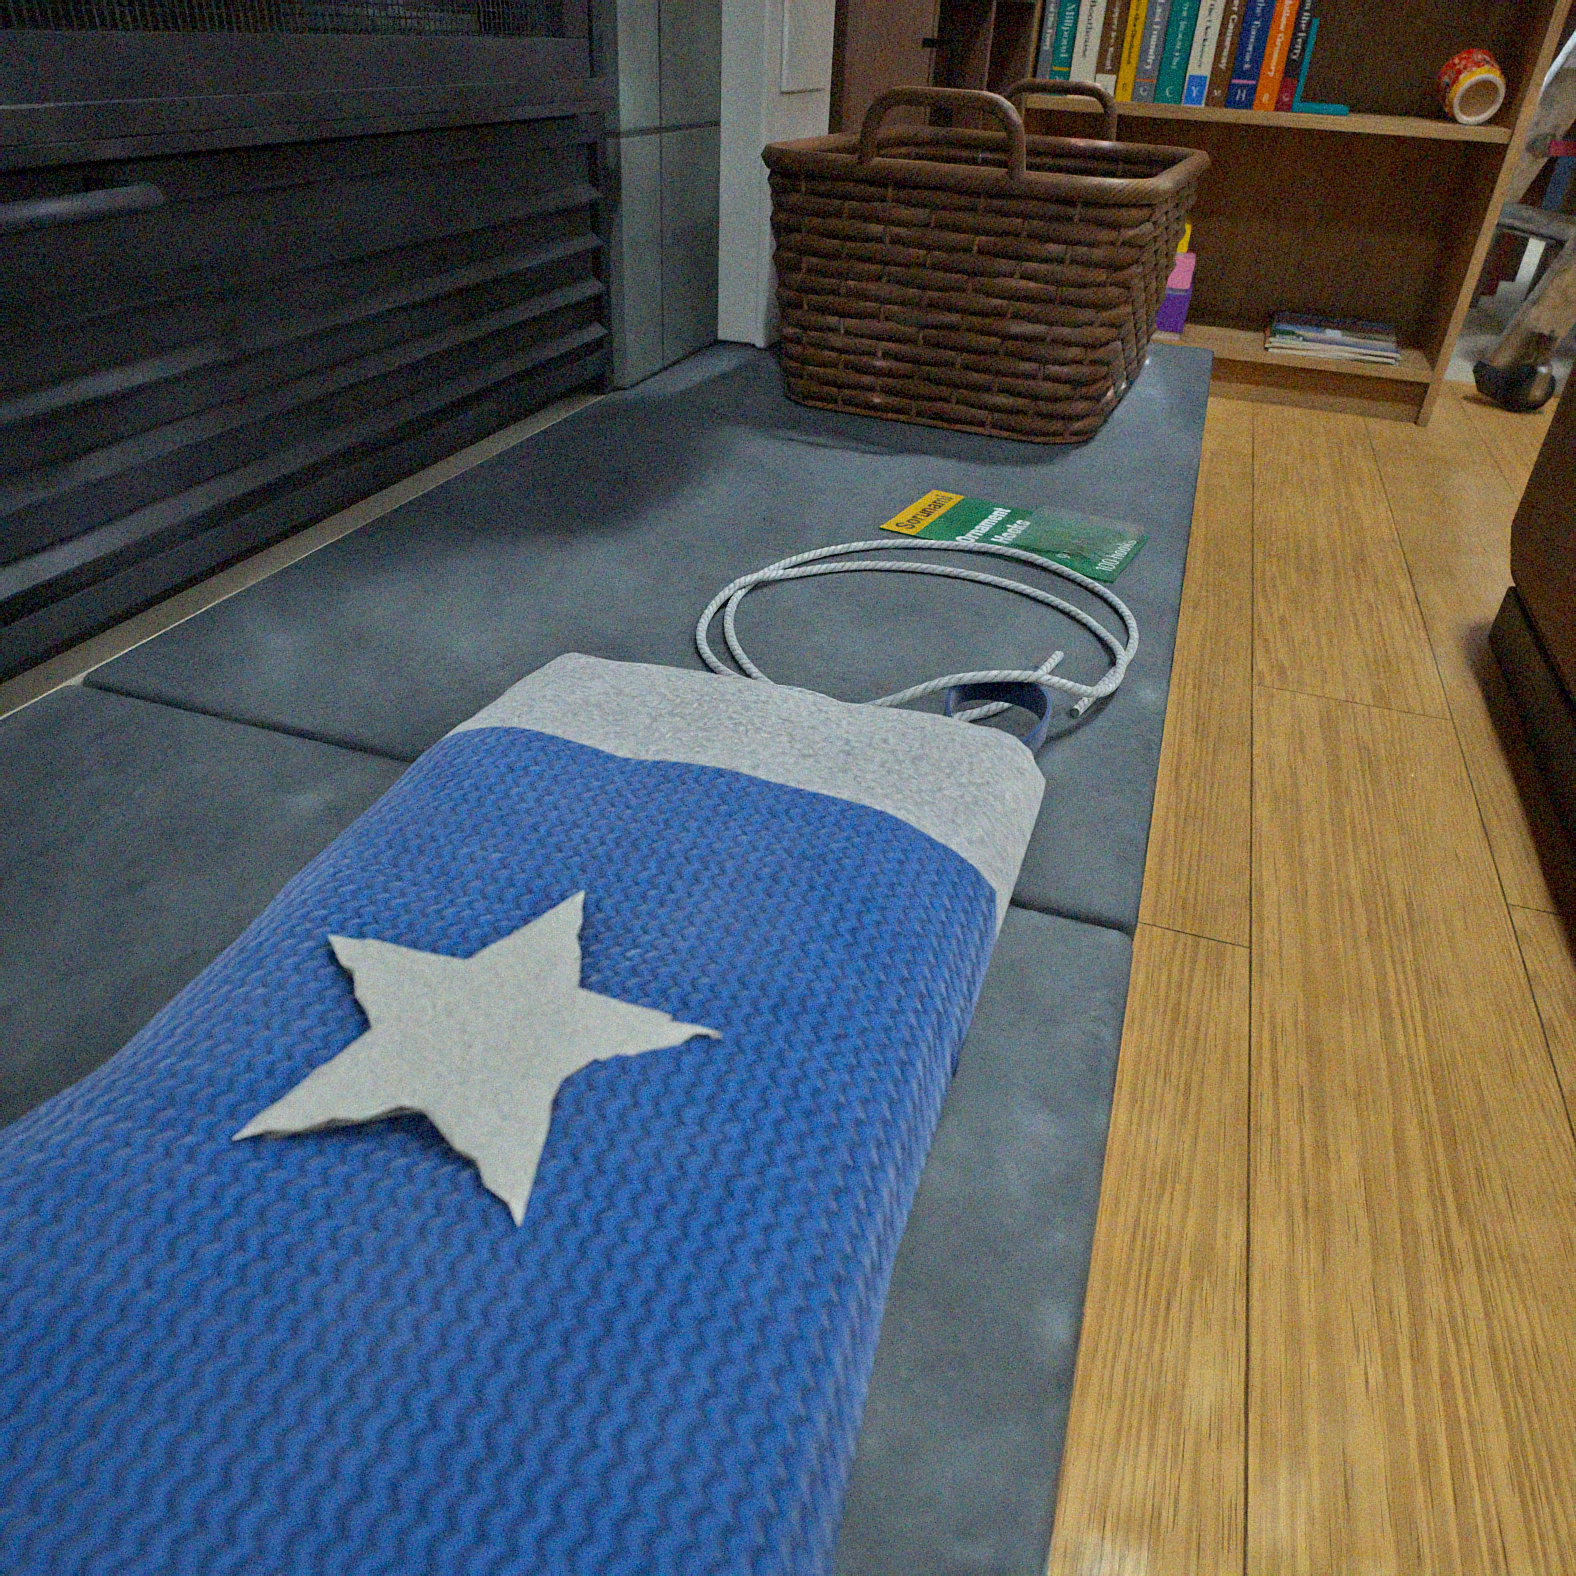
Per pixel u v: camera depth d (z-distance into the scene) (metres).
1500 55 1.905
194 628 0.465
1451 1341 0.560
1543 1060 0.722
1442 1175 0.644
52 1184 0.187
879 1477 0.205
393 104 0.487
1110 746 0.421
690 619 0.494
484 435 0.686
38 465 0.400
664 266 0.801
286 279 0.491
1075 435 0.730
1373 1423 0.525
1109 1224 0.607
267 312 0.485
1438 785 0.990
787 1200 0.200
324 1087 0.204
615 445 0.687
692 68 0.777
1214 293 2.213
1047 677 0.408
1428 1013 0.753
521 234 0.650
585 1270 0.180
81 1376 0.163
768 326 0.897
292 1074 0.209
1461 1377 0.545
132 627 0.468
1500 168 1.755
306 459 0.513
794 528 0.588
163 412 0.445
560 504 0.601
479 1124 0.199
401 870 0.265
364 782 0.379
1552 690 1.026
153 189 0.377
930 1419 0.214
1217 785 0.974
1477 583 1.379
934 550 0.572
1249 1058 0.712
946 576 0.545
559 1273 0.179
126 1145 0.194
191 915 0.321
